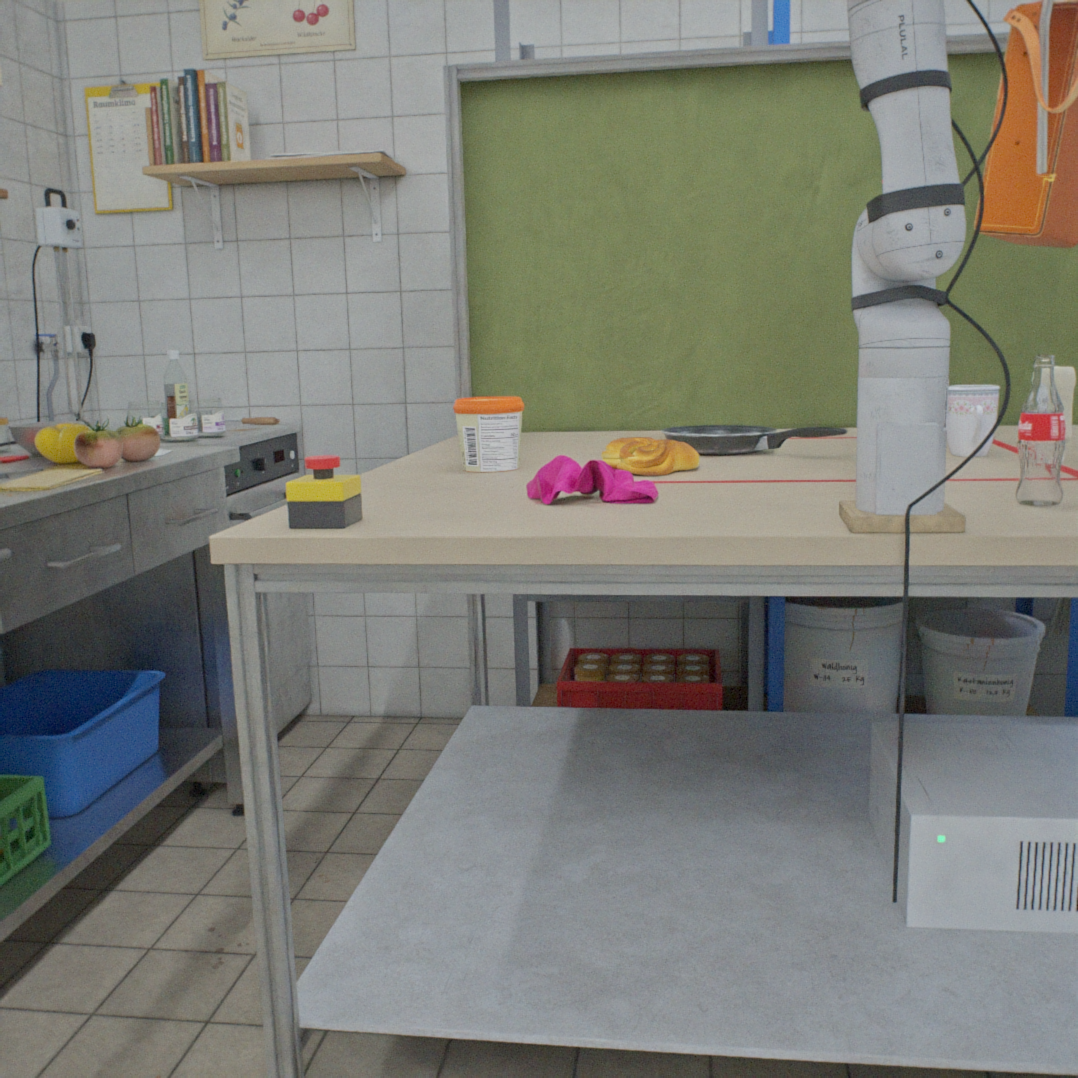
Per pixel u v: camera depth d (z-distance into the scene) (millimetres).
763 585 1164
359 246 2949
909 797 1584
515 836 1881
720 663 3031
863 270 1160
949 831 1523
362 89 2873
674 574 1176
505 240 2412
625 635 3050
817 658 2596
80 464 2131
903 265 1092
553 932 1572
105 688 2419
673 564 1164
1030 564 1112
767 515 1271
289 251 2975
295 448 3028
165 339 3064
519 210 2397
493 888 1704
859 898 1642
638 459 1648
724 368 2400
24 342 2804
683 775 2123
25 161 2804
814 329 2359
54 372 2864
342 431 3047
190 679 2565
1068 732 1817
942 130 1070
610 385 2445
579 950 1524
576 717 2464
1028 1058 1266
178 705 2581
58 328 2957
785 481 1554
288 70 2889
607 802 2009
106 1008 1799
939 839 1526
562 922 1599
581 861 1785
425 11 2818
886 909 1608
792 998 1398
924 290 1128
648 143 2332
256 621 1254
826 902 1633
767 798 2006
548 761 2212
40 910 2122
